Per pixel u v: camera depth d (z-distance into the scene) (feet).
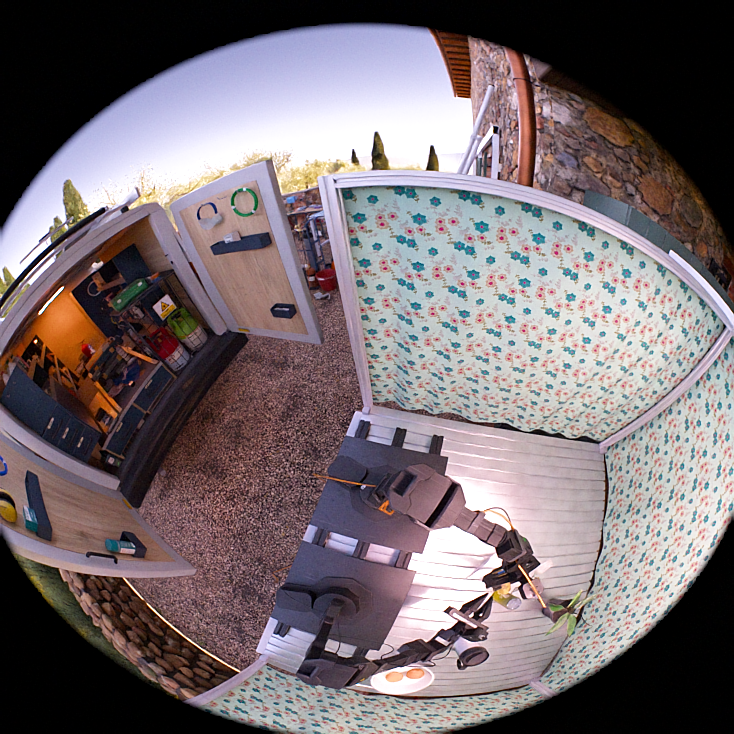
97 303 5.853
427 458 2.606
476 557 1.907
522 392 2.244
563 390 1.936
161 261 4.217
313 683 0.340
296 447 5.848
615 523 1.448
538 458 2.512
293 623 1.427
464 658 0.766
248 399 6.916
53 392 2.159
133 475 3.676
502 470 2.513
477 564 1.848
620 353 1.319
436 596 1.672
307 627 1.398
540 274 1.187
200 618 2.613
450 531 2.161
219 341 6.187
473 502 2.333
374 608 1.563
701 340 0.566
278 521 4.652
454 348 2.016
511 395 2.330
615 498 1.720
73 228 1.175
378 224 1.292
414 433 3.003
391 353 2.440
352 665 0.482
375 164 42.109
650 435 1.436
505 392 2.304
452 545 2.052
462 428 2.939
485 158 4.739
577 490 2.134
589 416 2.122
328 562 1.948
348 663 0.498
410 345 2.172
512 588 1.535
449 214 1.089
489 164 6.949
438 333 1.971
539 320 1.461
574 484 2.169
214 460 5.721
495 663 0.740
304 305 4.435
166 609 2.506
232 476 5.406
